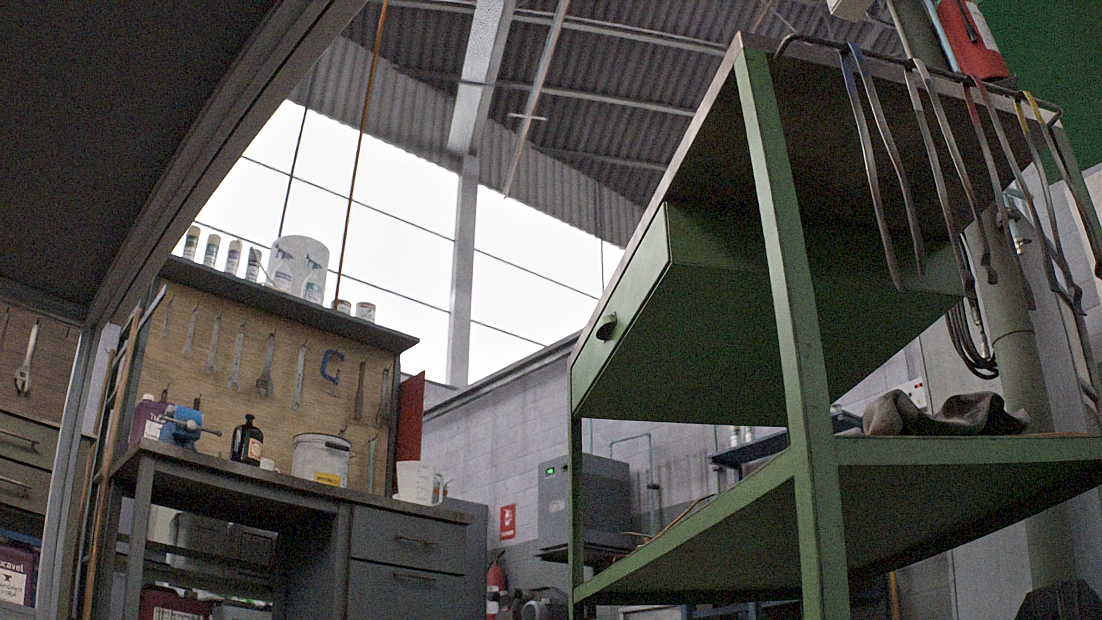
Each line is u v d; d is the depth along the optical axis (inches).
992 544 85.92
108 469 99.03
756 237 55.26
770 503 42.52
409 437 143.36
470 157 475.43
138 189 45.71
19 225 48.64
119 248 51.68
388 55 465.26
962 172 37.34
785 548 54.94
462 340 422.26
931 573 147.00
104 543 103.40
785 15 449.01
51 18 32.74
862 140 39.35
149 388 118.23
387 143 443.16
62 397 109.57
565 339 264.84
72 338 113.89
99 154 42.45
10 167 42.85
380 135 444.26
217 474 99.22
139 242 48.67
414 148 457.23
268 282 148.34
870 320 60.24
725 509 40.00
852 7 102.61
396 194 435.88
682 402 74.86
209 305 130.44
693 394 73.13
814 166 51.77
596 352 70.62
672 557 56.10
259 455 104.99
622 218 557.16
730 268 53.63
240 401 128.10
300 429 133.51
